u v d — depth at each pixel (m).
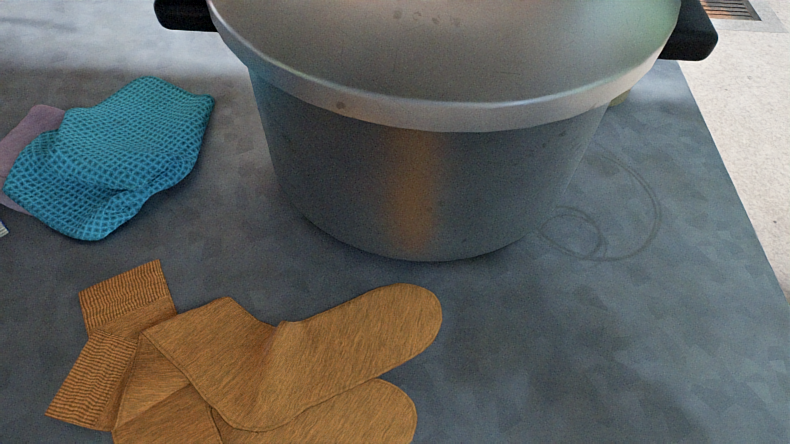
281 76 0.280
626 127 0.549
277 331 0.375
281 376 0.361
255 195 0.476
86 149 0.456
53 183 0.470
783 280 0.734
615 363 0.389
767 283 0.437
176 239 0.444
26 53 0.590
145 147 0.481
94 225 0.433
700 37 0.358
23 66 0.576
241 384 0.367
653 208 0.483
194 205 0.466
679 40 0.359
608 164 0.515
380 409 0.361
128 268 0.425
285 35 0.277
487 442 0.352
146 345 0.379
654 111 0.567
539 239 0.457
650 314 0.416
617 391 0.376
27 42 0.603
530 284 0.429
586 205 0.482
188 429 0.343
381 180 0.340
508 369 0.384
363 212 0.379
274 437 0.347
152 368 0.366
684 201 0.489
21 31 0.615
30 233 0.442
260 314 0.404
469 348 0.393
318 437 0.348
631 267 0.442
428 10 0.274
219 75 0.578
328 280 0.425
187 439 0.337
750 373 0.388
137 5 0.657
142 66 0.583
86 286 0.413
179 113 0.522
